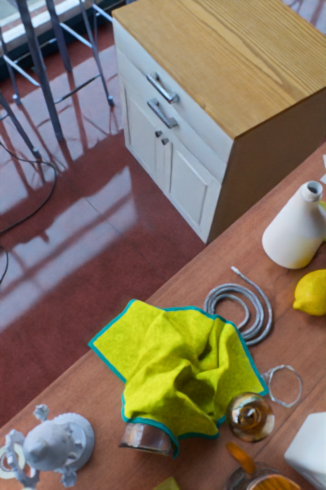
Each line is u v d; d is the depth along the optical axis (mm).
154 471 592
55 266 1887
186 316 693
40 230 1969
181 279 726
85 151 2187
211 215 1702
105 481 586
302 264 710
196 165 1568
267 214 789
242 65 1379
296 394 643
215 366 644
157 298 710
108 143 2214
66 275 1868
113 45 2562
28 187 2078
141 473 591
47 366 1687
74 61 2492
